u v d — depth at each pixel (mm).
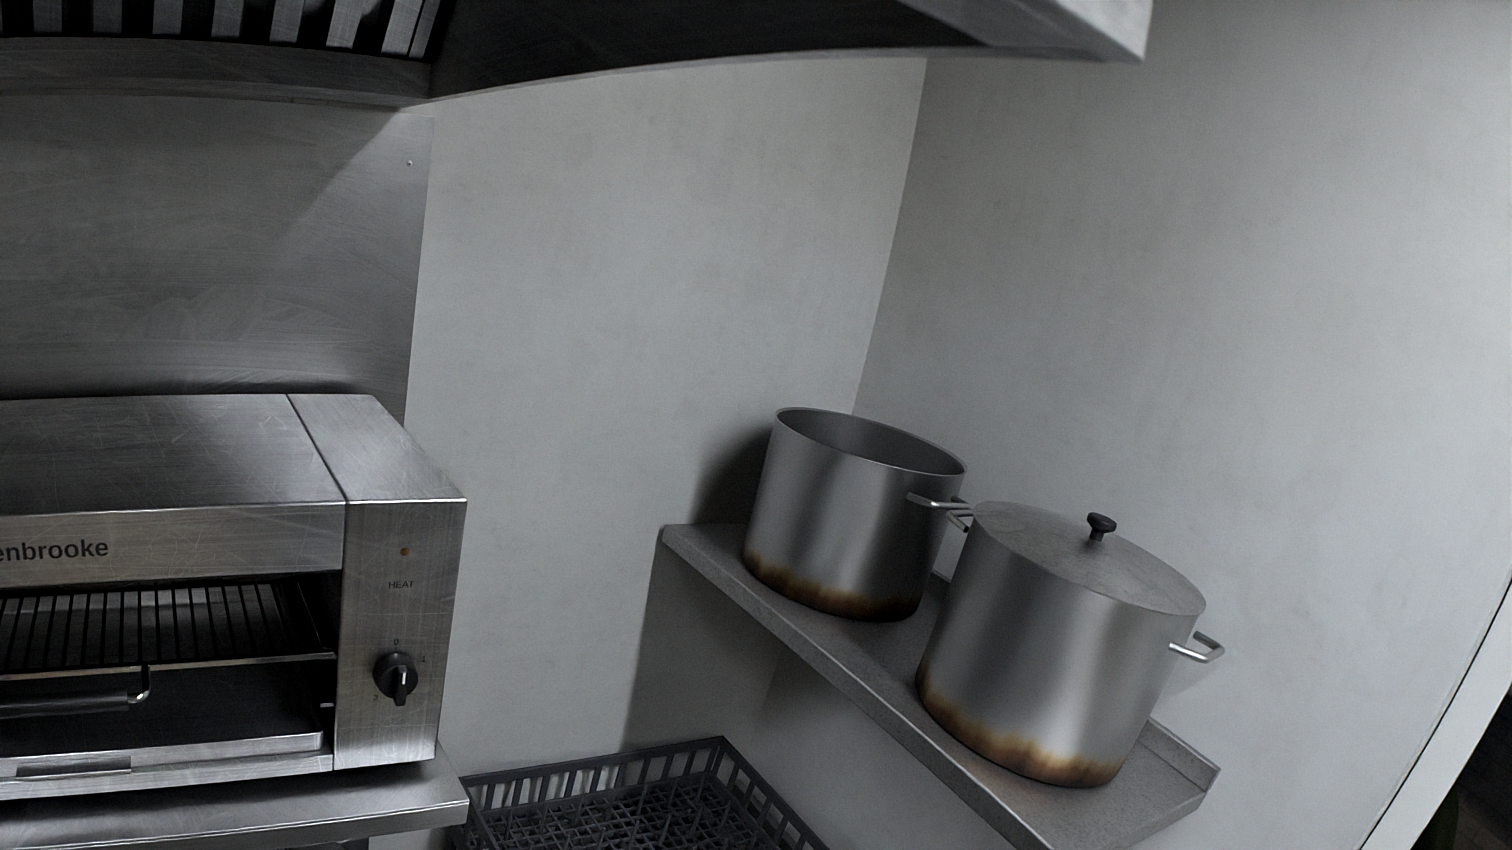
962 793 721
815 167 1013
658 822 1357
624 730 1389
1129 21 163
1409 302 471
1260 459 648
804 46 287
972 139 939
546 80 503
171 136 773
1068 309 853
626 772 1442
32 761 670
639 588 1254
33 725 735
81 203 775
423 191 884
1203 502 716
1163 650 628
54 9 570
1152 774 733
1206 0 587
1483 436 422
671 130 933
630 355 1065
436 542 692
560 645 1255
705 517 1232
